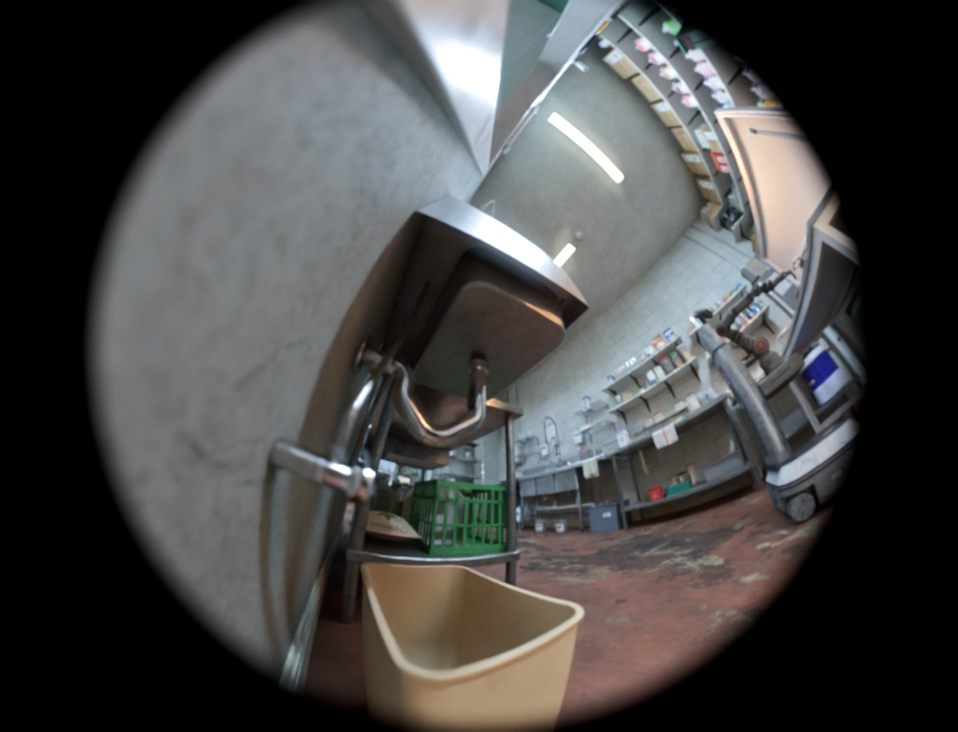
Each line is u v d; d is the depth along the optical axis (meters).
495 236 0.328
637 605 0.189
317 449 0.195
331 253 0.095
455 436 0.284
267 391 0.074
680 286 1.998
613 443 2.240
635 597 0.232
